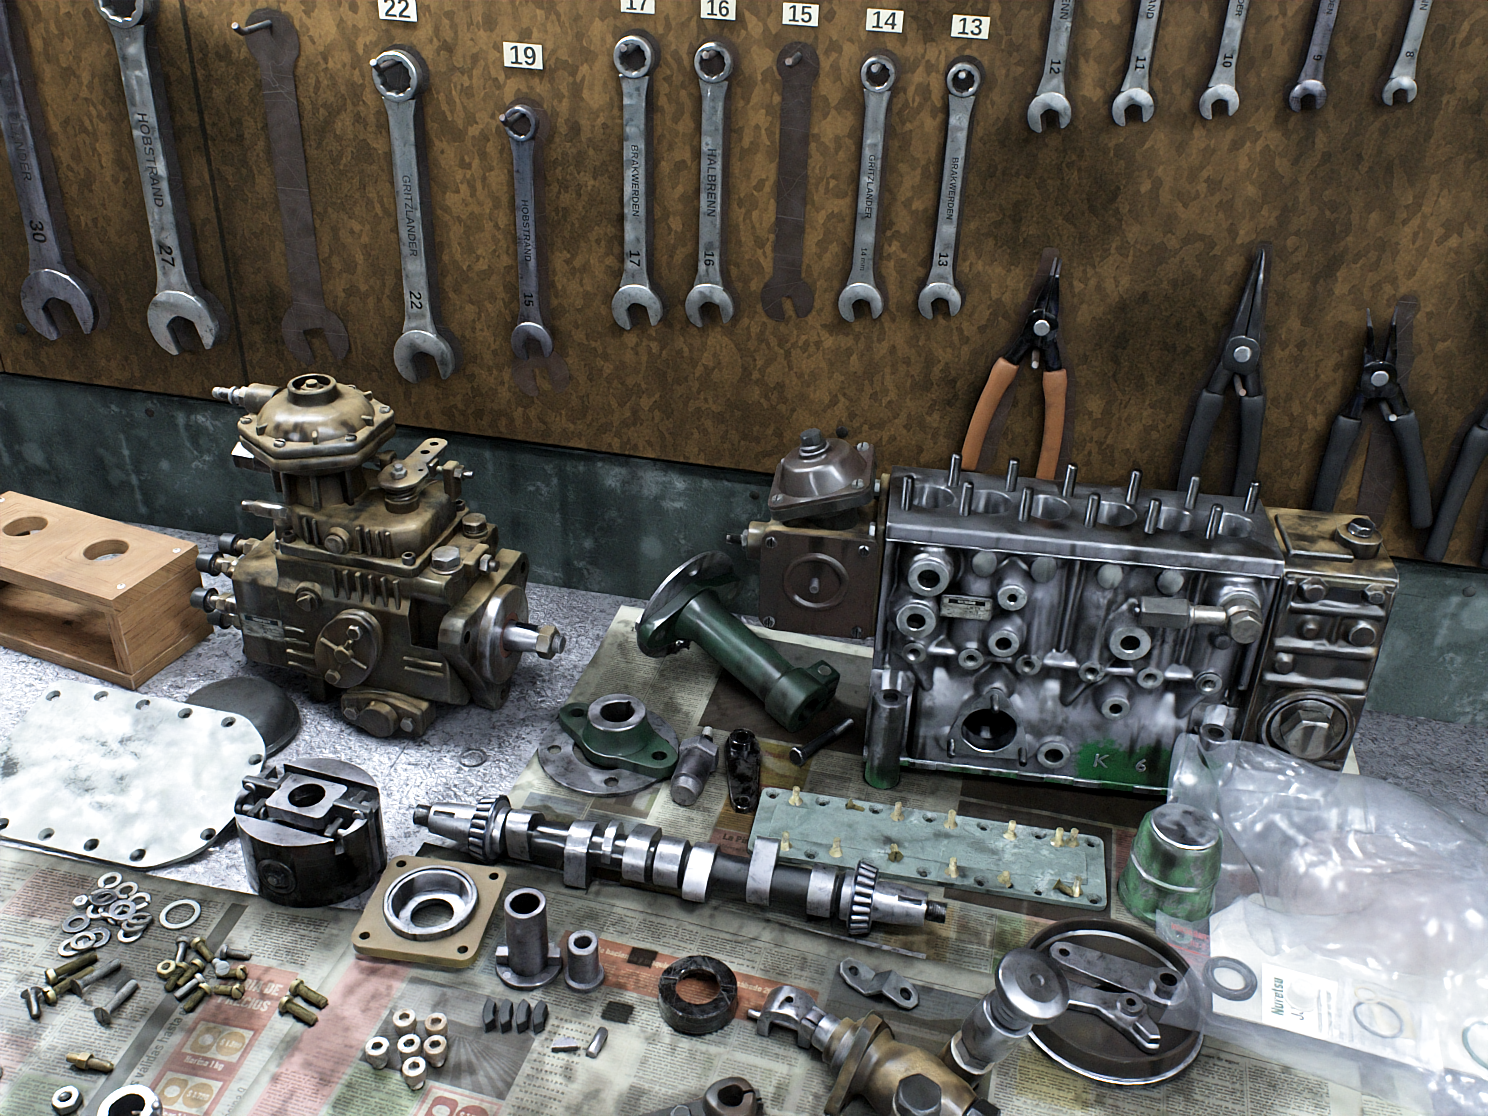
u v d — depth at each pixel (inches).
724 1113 28.48
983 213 36.74
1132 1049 30.64
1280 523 35.48
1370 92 33.20
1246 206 35.17
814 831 36.67
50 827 35.83
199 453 47.62
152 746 37.73
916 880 35.43
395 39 37.85
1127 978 32.15
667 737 40.02
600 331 41.04
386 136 39.37
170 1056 30.11
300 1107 29.11
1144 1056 30.49
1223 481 39.07
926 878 35.36
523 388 42.57
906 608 35.64
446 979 32.20
